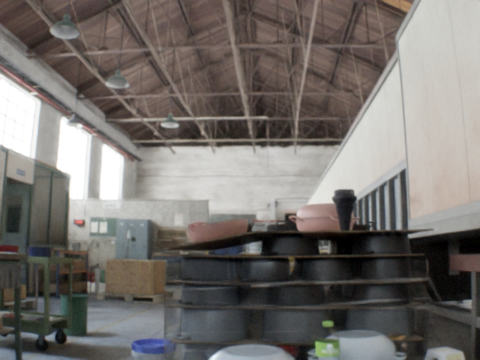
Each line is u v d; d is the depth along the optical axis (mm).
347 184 7797
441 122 3046
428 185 3342
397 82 4490
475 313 3205
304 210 1974
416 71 3577
